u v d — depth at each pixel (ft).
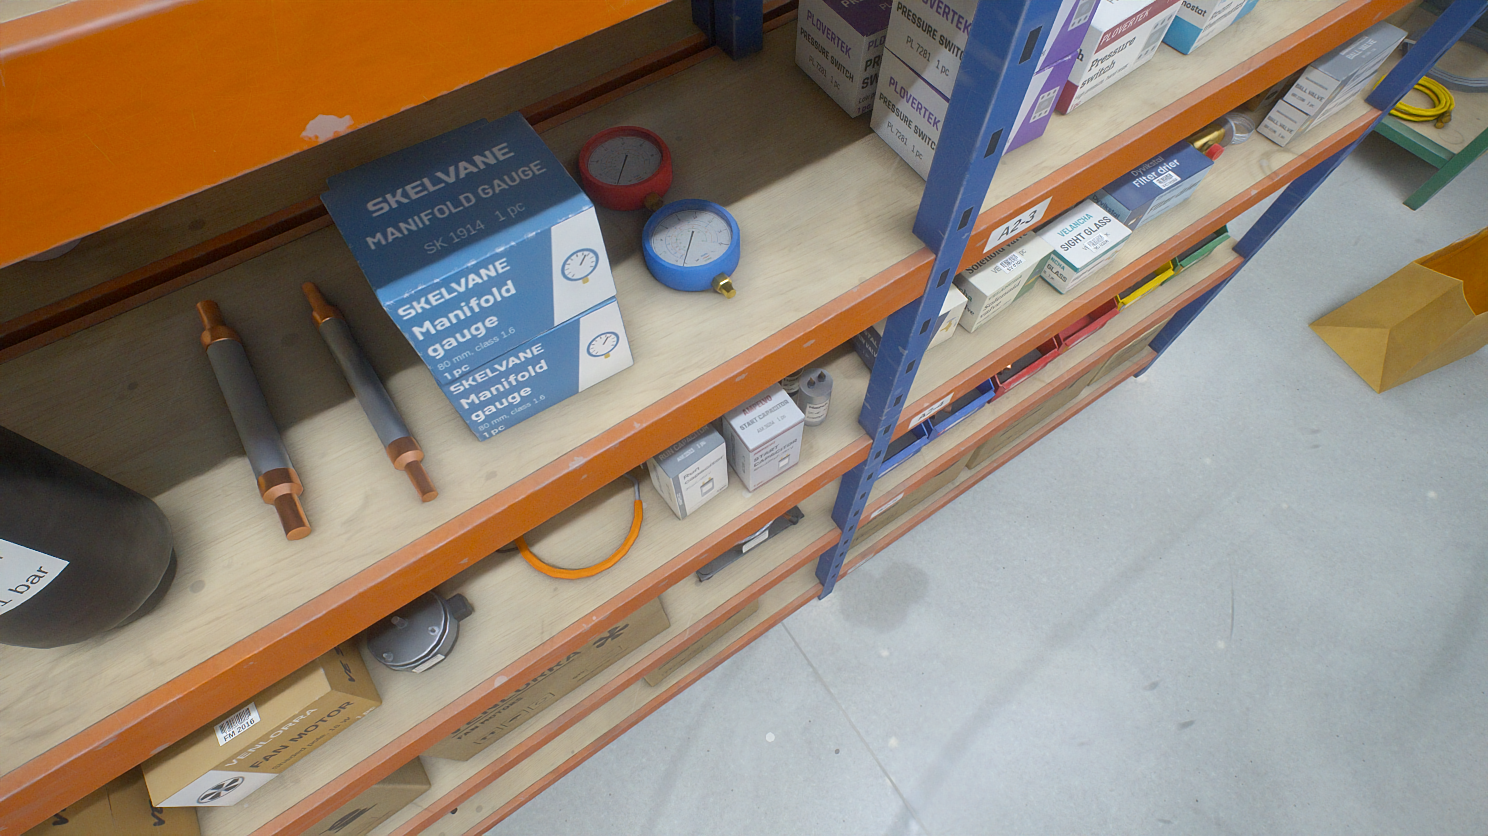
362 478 1.731
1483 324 5.683
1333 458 6.010
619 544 2.870
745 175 2.193
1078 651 5.304
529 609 2.753
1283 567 5.585
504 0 0.830
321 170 2.220
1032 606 5.460
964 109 1.666
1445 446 6.051
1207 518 5.776
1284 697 5.149
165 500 1.711
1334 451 6.040
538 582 2.802
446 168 1.436
